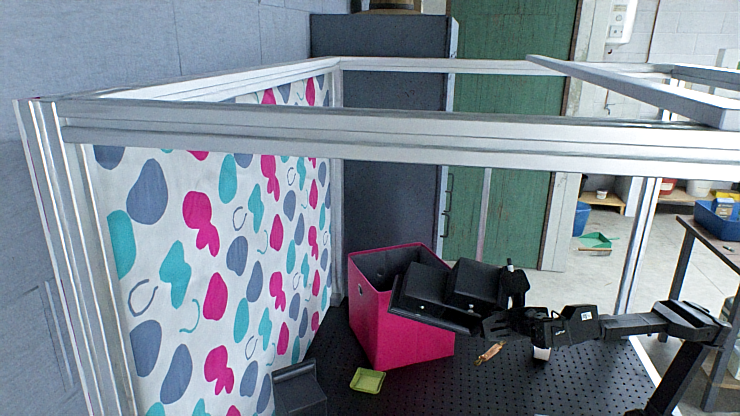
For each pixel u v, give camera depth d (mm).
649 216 1482
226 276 913
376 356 1397
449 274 1145
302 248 1382
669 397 967
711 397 2296
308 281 1469
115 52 766
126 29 787
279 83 1002
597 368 1451
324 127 405
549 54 3195
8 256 609
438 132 389
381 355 1398
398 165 1790
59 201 491
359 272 1433
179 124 439
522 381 1391
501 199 3598
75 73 691
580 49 3152
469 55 3295
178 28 926
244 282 997
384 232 1896
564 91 3248
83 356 552
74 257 516
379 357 1397
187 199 757
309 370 1101
